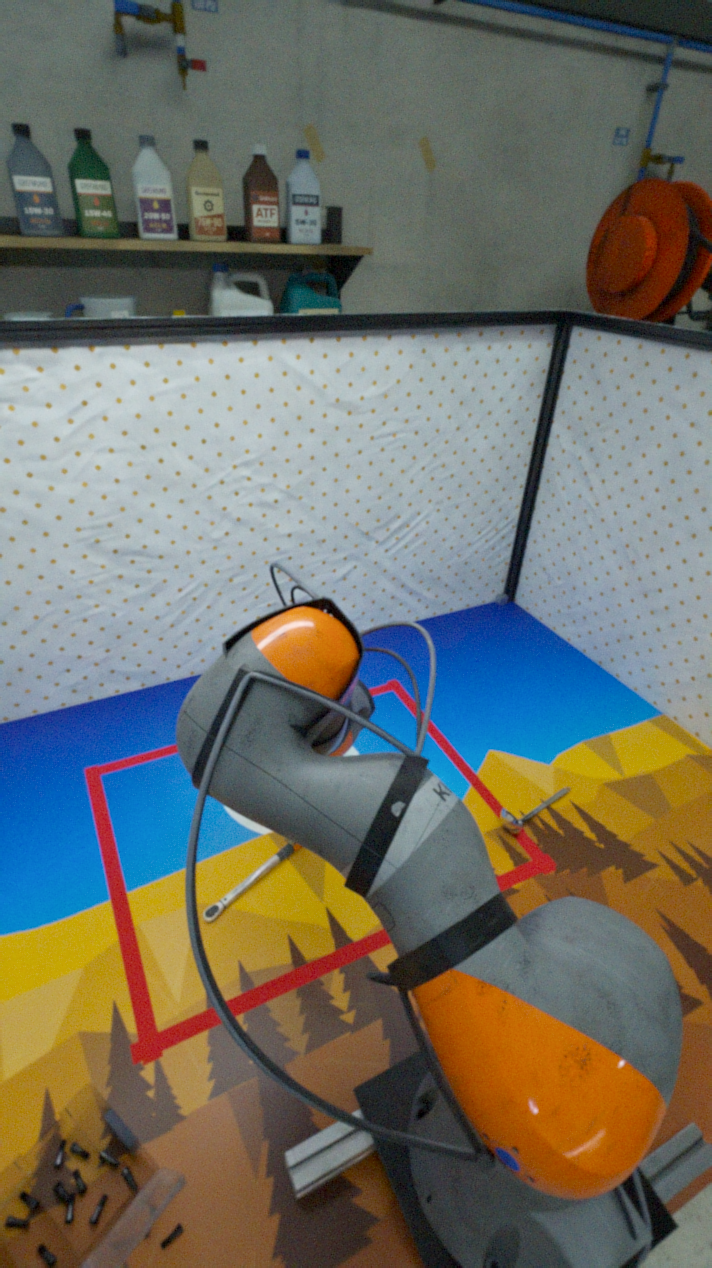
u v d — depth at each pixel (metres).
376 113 1.858
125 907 1.050
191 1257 0.698
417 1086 0.806
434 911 0.517
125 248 1.518
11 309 1.731
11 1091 0.824
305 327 1.234
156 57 1.586
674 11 2.046
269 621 0.631
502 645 1.761
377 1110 0.782
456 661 1.688
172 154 1.703
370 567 1.670
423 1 1.763
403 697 1.549
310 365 1.308
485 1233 0.638
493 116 2.002
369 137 1.884
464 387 1.506
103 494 1.257
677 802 1.289
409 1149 0.744
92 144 1.621
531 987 0.482
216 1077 0.846
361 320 1.277
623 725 1.488
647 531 1.456
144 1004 0.921
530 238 2.275
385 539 1.643
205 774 0.542
